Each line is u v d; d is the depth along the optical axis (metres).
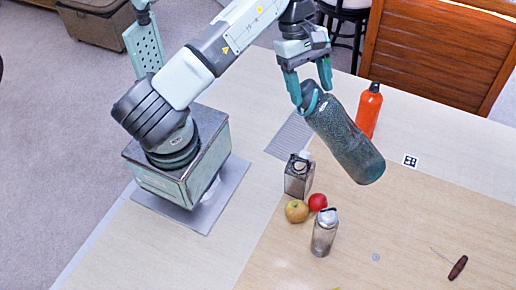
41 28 3.143
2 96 2.662
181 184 1.054
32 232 2.011
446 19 1.579
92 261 1.165
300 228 1.215
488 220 1.199
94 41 2.853
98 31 2.739
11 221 2.053
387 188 1.289
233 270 1.141
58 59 2.880
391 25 1.719
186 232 1.220
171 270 1.145
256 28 0.644
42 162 2.294
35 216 2.070
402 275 1.108
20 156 2.327
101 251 1.185
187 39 2.952
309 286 1.102
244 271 1.137
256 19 0.638
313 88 0.795
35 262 1.907
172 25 3.069
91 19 2.671
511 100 2.478
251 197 1.289
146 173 1.107
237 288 1.106
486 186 1.277
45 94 2.653
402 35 1.730
